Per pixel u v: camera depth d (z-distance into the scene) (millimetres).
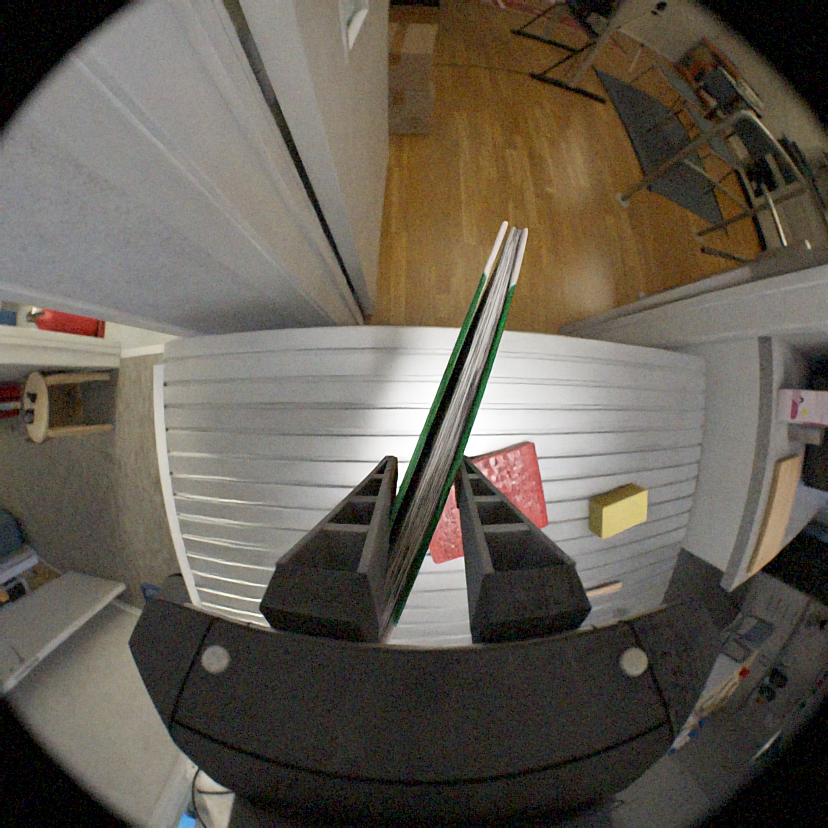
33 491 1068
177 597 1048
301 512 496
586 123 1133
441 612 530
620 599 573
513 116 1113
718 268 1266
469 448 504
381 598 76
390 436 495
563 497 525
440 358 489
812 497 421
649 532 552
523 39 1025
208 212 172
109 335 1075
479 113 1103
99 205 113
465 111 1098
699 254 1247
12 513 1037
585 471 523
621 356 510
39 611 557
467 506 87
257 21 71
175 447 470
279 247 286
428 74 716
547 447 514
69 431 812
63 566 1134
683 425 536
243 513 489
